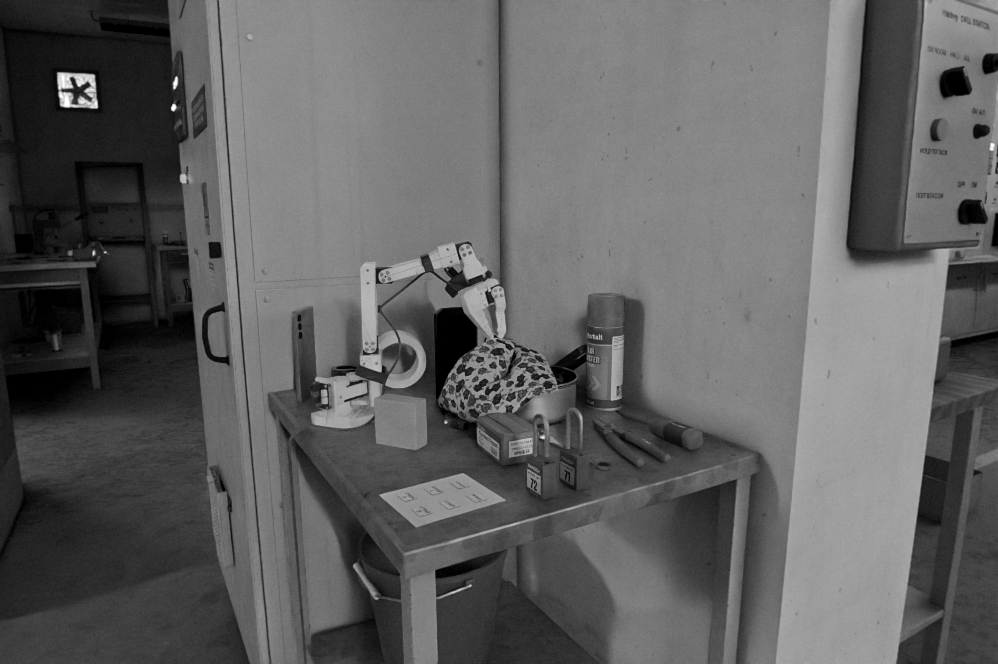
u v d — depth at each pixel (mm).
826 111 809
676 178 1030
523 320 1472
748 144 907
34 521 2539
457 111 1416
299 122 1257
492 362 1048
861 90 830
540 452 942
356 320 1378
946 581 1576
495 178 1490
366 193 1345
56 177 6670
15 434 3547
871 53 813
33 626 1885
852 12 805
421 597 696
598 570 1315
